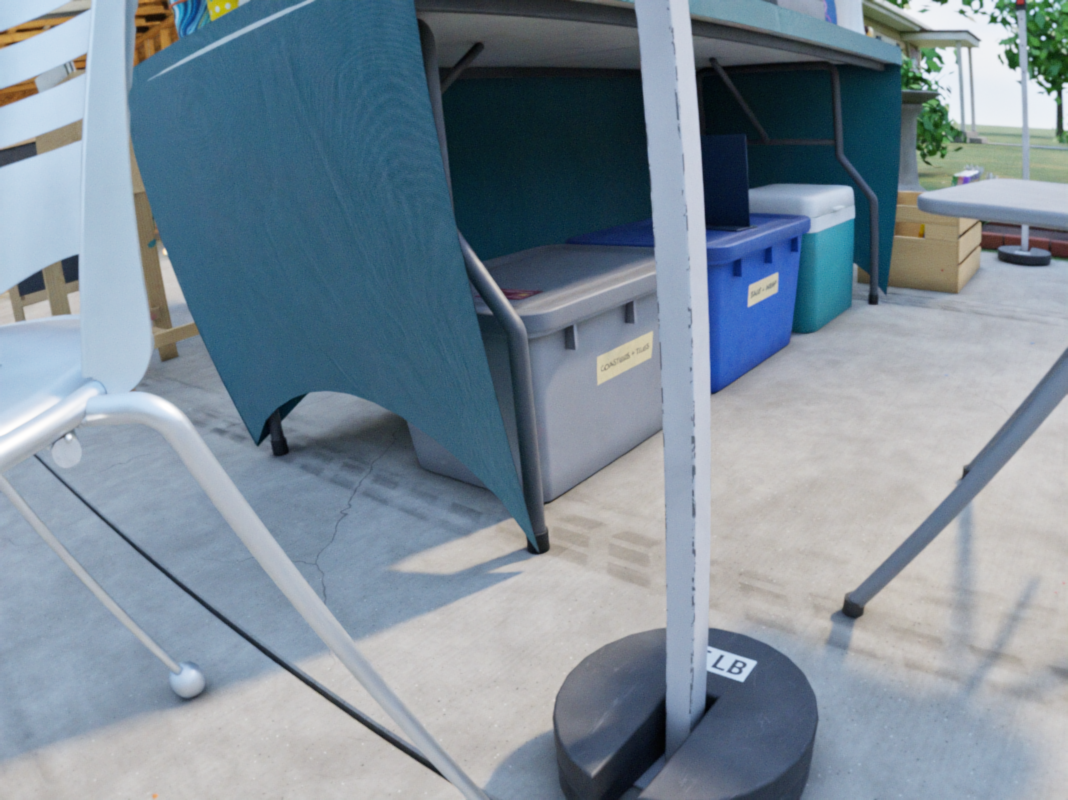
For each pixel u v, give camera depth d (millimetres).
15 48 430
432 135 708
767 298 1589
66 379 286
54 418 249
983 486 644
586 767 549
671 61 422
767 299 1590
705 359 498
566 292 1106
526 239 1913
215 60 897
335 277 963
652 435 1333
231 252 1108
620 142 2180
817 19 1360
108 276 276
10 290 2822
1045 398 572
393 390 1038
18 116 439
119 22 256
